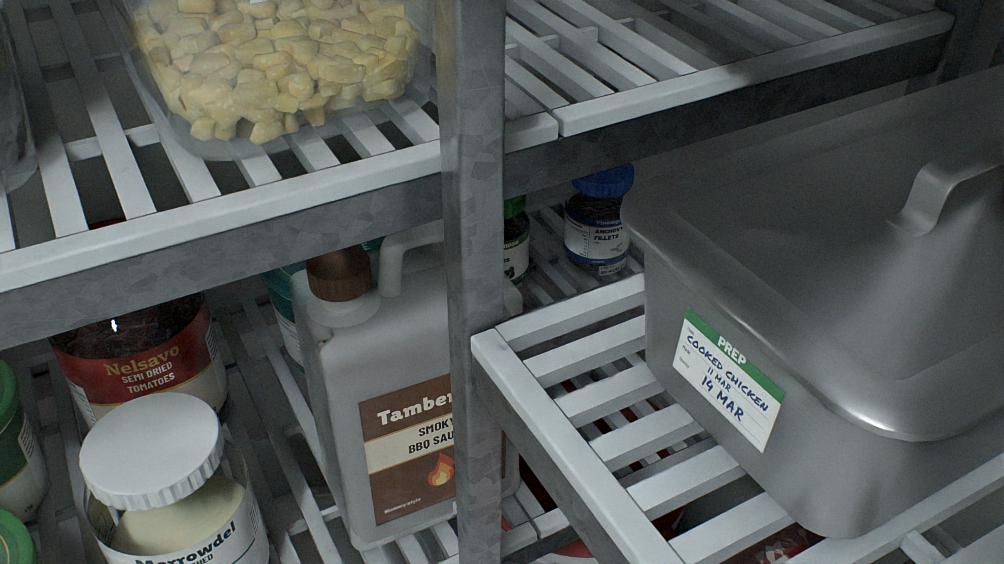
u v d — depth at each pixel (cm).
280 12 52.6
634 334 47.1
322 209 45.1
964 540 86.3
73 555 116.6
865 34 59.1
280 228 44.5
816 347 31.5
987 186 40.1
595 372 148.4
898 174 40.9
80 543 116.0
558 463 41.1
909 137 43.7
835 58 58.0
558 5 64.3
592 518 40.0
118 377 71.8
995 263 35.5
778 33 59.2
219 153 93.9
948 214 38.3
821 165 41.5
